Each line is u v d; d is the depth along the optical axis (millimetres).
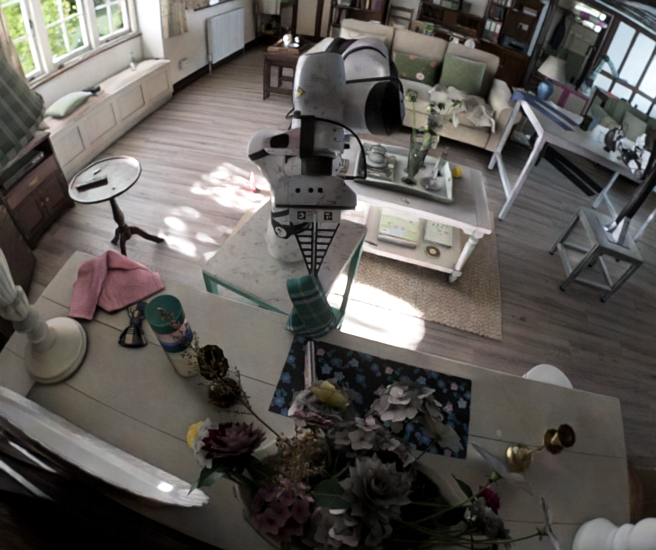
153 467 546
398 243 2057
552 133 1937
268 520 335
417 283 2054
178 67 3342
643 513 1029
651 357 1894
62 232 2030
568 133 2019
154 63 2879
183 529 500
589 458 634
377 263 2118
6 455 582
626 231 1811
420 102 2872
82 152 2402
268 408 665
